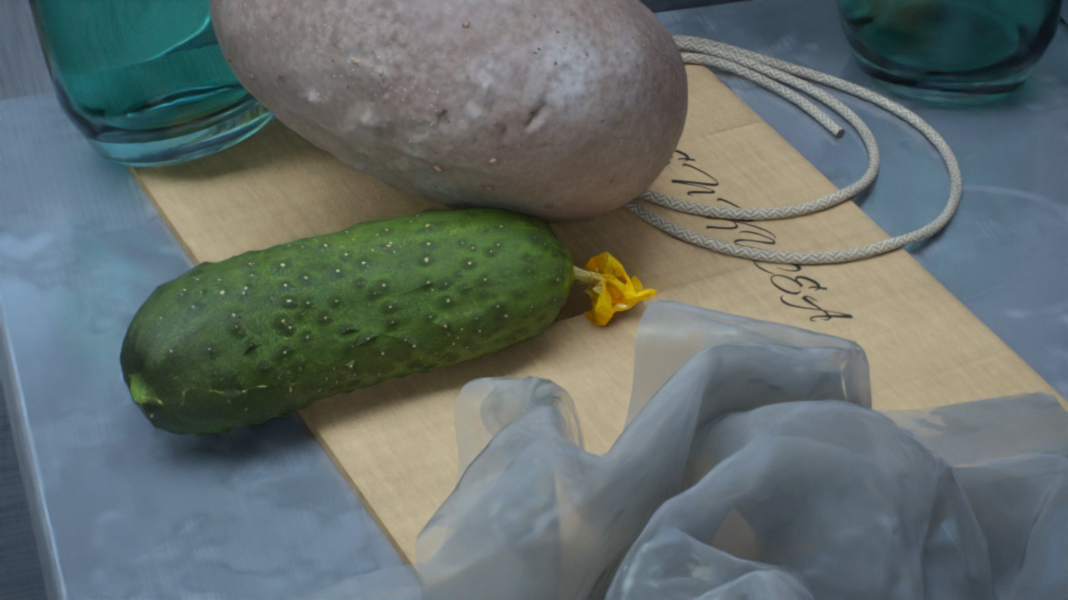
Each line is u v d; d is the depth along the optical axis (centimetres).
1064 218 88.2
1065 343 82.4
